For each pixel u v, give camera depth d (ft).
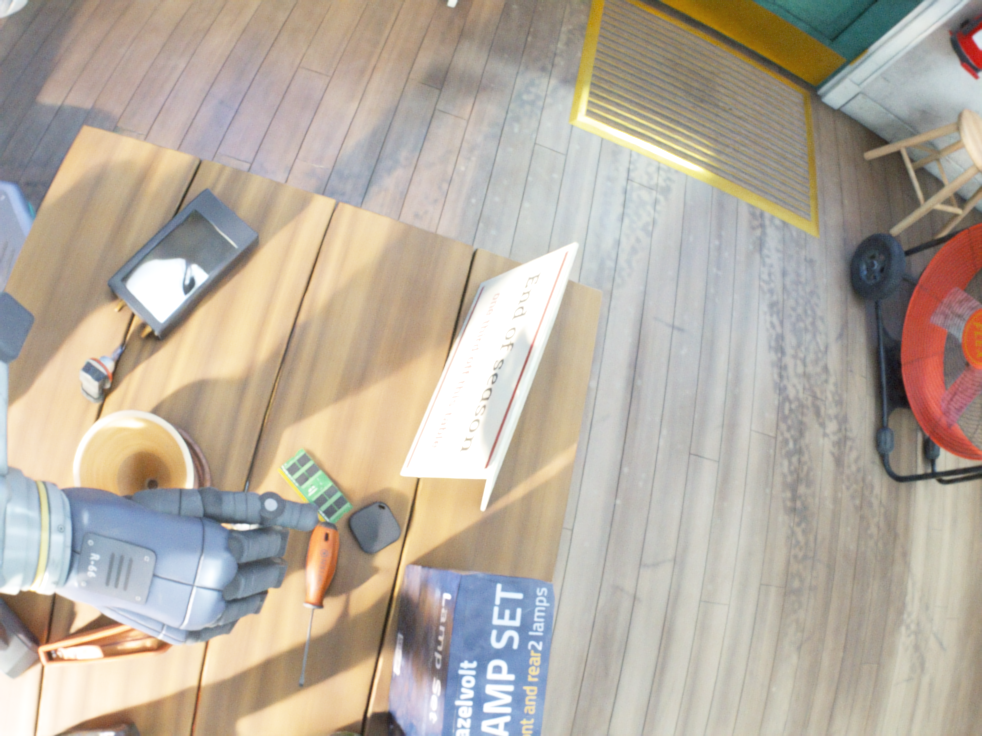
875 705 4.996
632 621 4.523
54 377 1.697
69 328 1.750
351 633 1.787
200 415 1.824
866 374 5.978
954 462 6.162
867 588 5.297
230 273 1.968
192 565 1.006
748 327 5.605
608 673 4.355
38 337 1.707
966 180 5.815
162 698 1.547
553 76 5.711
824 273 6.146
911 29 5.609
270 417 1.891
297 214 2.092
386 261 2.145
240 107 4.670
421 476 1.993
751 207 6.044
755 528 5.068
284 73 4.870
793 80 6.955
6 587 0.793
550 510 2.085
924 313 5.796
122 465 1.578
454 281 2.202
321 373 1.977
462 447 1.740
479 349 1.969
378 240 2.157
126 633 1.398
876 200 6.841
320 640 1.753
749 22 6.387
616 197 5.529
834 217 6.455
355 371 2.012
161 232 1.859
